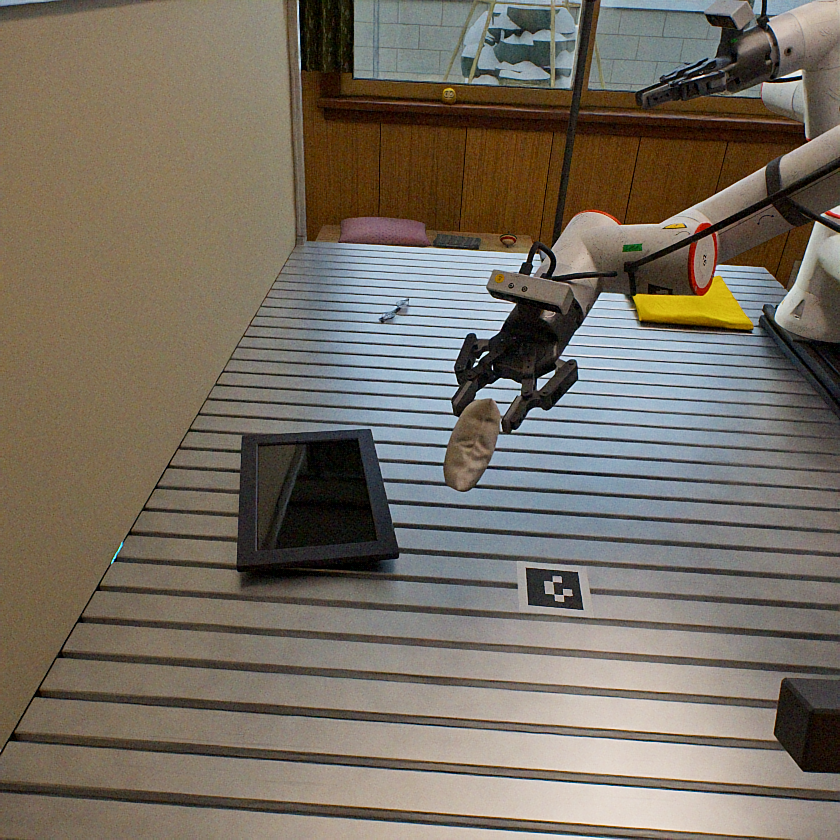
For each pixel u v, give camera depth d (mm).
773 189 804
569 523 947
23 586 668
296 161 1725
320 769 647
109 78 772
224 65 1157
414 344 1369
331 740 671
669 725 699
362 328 1418
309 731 678
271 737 671
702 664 772
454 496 985
